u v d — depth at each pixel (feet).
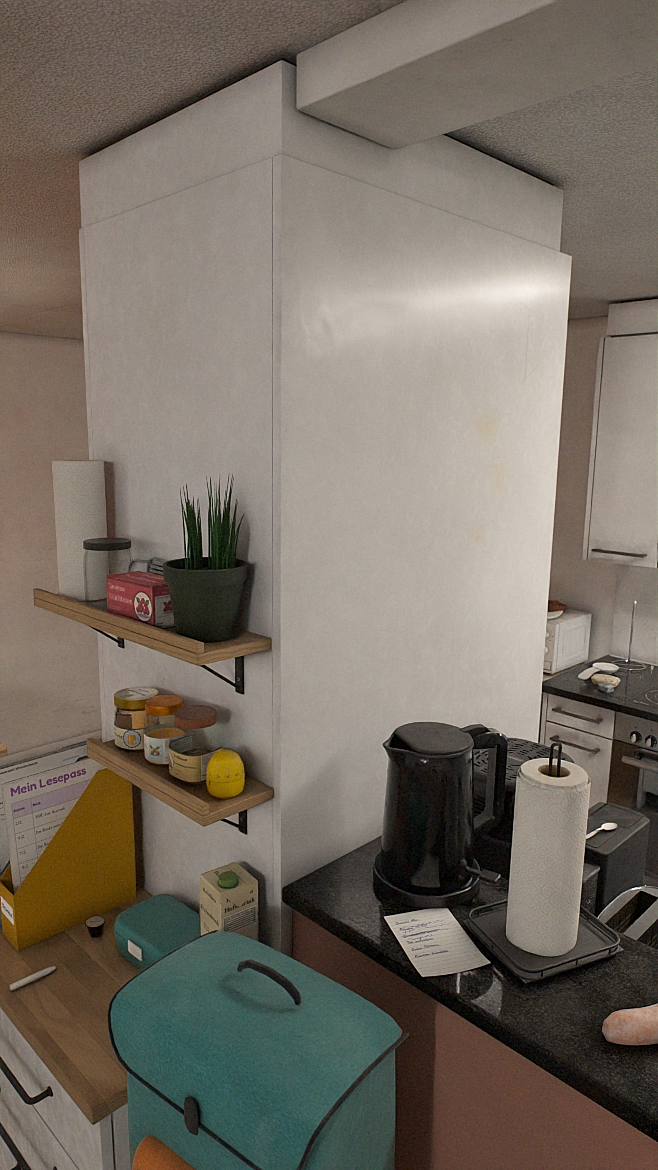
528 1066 3.227
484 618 5.193
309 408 3.797
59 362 13.718
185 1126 3.032
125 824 4.997
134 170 4.289
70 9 3.075
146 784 4.131
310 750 4.171
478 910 3.861
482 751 5.078
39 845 4.783
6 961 4.509
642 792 9.644
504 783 4.266
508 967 3.496
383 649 4.483
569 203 5.536
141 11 3.086
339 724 4.307
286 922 4.241
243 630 4.081
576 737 9.591
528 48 2.884
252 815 4.261
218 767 3.920
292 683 3.998
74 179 5.150
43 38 3.305
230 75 3.633
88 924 4.713
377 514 4.270
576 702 9.529
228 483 4.029
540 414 5.310
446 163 4.261
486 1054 3.384
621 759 9.214
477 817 4.345
